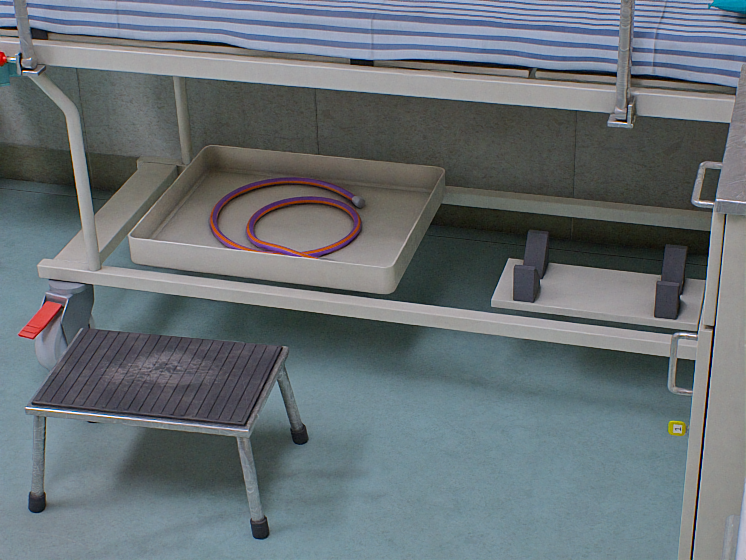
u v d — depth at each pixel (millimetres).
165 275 2892
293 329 3121
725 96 2330
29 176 3755
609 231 3371
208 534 2564
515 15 2418
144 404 2523
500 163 3362
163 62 2570
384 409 2863
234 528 2575
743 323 1898
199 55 2552
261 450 2764
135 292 3274
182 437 2808
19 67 2616
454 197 3157
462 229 3470
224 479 2694
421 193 3142
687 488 2056
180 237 3012
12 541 2566
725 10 2331
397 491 2647
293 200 3109
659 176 3268
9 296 3278
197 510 2621
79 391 2561
